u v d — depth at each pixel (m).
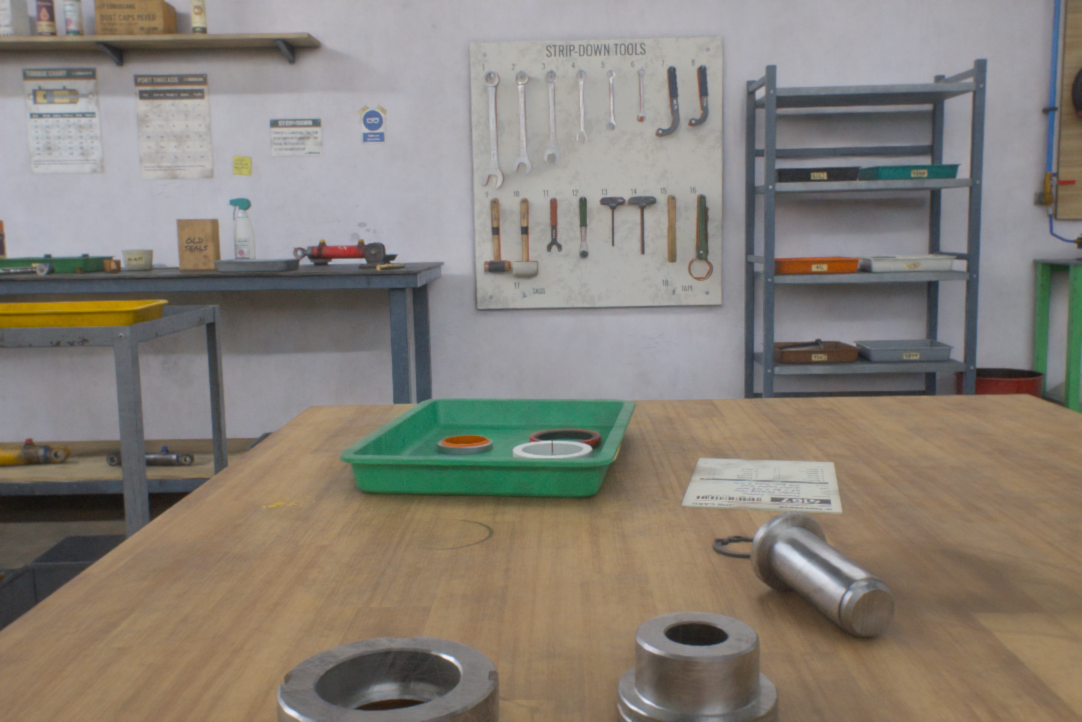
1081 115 4.275
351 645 0.385
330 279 3.702
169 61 4.393
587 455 0.821
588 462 0.736
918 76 4.349
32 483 3.855
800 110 4.373
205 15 4.249
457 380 4.536
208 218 4.469
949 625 0.510
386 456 0.763
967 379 3.996
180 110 4.414
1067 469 0.815
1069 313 4.133
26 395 4.576
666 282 4.435
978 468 0.822
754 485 0.777
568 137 4.369
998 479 0.787
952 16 4.318
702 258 4.368
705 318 4.485
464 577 0.590
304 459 0.898
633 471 0.832
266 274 3.692
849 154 4.337
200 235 4.055
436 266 4.153
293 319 4.516
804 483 0.780
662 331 4.495
